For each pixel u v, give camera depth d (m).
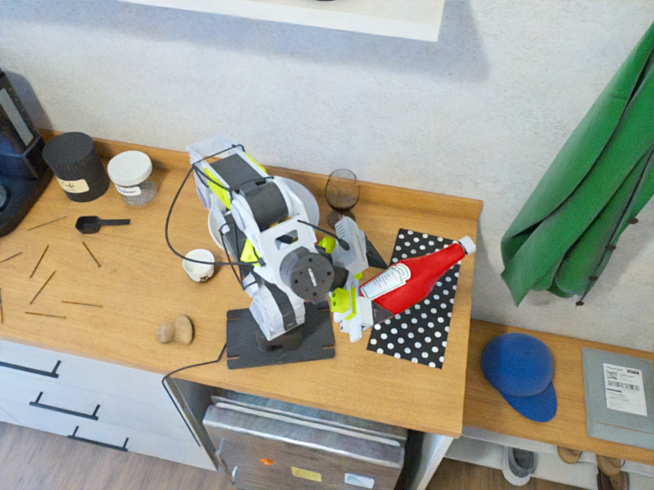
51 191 1.337
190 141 1.310
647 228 1.215
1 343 1.205
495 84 1.015
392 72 1.042
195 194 1.335
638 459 1.408
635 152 0.879
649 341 1.549
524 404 1.466
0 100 1.143
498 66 0.986
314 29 1.006
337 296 0.798
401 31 0.732
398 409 1.017
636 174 0.921
